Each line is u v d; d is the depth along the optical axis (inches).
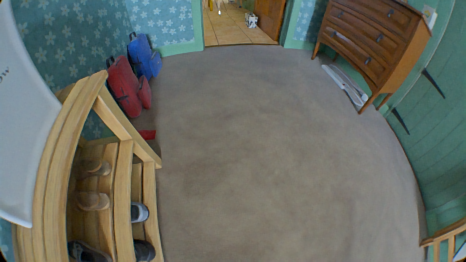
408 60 15.70
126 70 21.63
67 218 7.13
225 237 16.71
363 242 14.15
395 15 12.16
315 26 43.59
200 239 16.28
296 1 34.85
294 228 17.42
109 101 10.31
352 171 22.60
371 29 20.19
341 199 19.59
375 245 13.05
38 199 2.51
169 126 26.93
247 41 51.25
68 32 9.38
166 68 38.63
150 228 13.80
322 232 16.63
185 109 29.56
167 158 23.15
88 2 11.19
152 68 32.26
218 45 47.63
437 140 12.87
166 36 38.02
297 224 17.76
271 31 52.65
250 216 18.64
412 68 18.19
